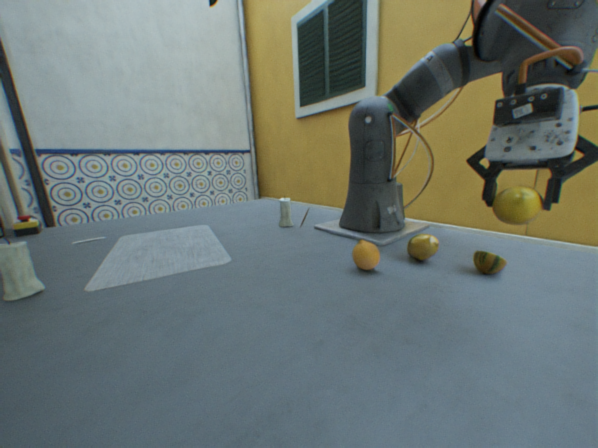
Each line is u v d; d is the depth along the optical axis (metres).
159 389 0.290
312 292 0.496
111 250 0.802
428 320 0.396
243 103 3.704
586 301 0.431
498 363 0.309
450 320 0.394
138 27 2.808
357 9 2.082
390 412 0.254
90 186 2.776
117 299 0.498
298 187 3.262
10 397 0.287
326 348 0.345
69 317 0.442
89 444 0.235
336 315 0.418
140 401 0.276
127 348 0.359
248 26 3.473
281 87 3.155
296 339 0.365
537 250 0.669
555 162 0.342
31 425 0.254
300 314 0.425
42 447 0.234
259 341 0.363
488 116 1.587
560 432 0.230
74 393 0.289
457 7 1.608
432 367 0.306
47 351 0.360
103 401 0.278
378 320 0.401
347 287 0.510
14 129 2.386
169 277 0.589
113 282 0.571
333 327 0.388
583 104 1.280
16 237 1.021
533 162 0.374
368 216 0.844
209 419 0.254
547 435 0.228
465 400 0.263
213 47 3.324
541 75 0.359
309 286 0.520
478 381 0.285
